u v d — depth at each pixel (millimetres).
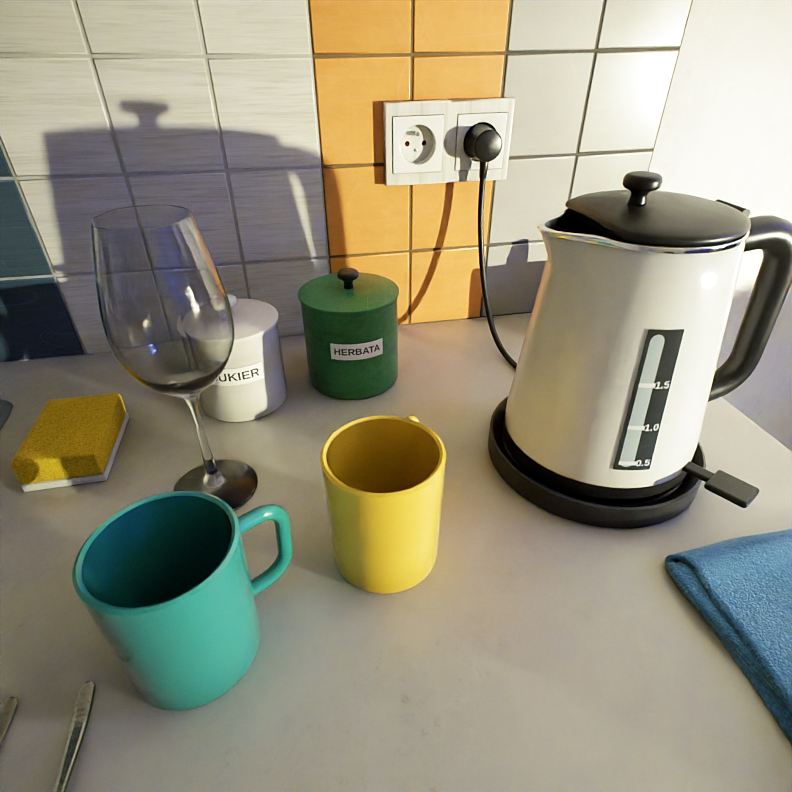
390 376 571
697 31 588
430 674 322
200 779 279
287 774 280
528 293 718
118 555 308
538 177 633
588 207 370
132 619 252
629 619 351
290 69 524
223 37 501
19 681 322
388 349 550
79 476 454
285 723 300
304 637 342
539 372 404
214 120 535
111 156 535
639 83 598
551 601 362
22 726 301
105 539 296
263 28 503
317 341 534
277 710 306
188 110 526
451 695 312
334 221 613
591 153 631
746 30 598
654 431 380
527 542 404
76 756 283
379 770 281
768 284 413
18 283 584
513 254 681
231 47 506
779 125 667
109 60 494
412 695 312
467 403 556
